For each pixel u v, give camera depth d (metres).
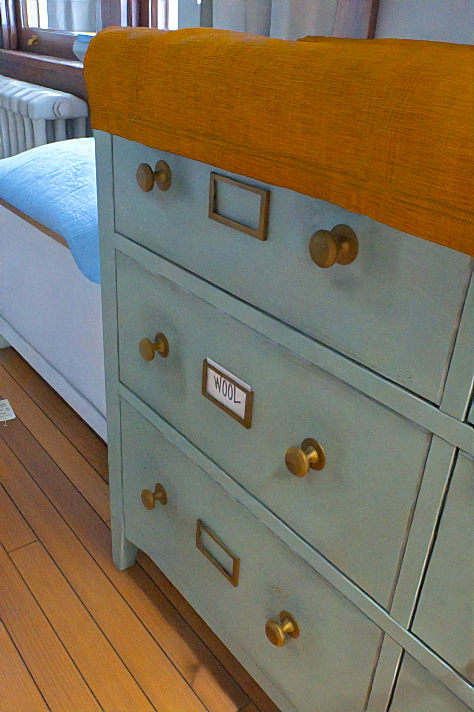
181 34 0.520
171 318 0.736
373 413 0.518
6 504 1.207
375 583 0.567
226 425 0.699
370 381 0.510
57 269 1.300
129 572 1.078
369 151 0.376
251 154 0.464
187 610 1.015
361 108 0.375
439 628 0.518
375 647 0.590
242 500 0.709
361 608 0.590
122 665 0.924
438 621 0.517
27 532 1.146
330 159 0.407
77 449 1.371
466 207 0.336
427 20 0.991
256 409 0.646
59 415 1.481
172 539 0.883
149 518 0.928
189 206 0.652
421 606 0.529
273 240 0.562
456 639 0.507
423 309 0.453
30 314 1.499
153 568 1.088
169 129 0.531
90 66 0.610
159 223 0.706
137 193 0.727
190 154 0.523
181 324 0.722
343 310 0.516
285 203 0.538
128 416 0.898
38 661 0.922
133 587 1.050
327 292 0.525
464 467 0.459
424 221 0.358
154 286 0.749
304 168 0.430
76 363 1.345
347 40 0.876
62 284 1.298
